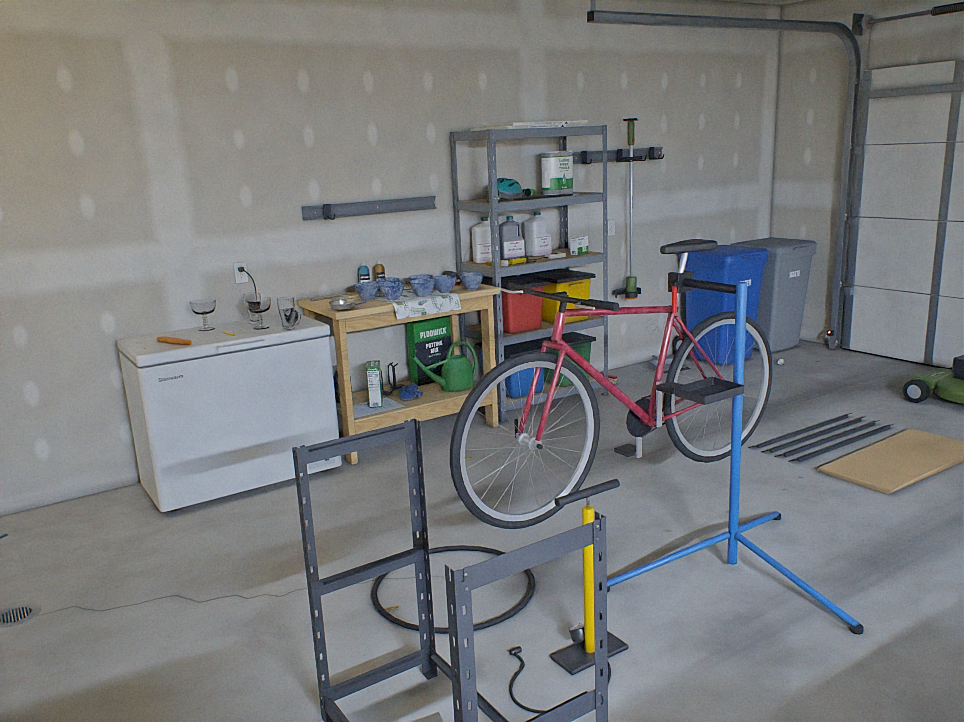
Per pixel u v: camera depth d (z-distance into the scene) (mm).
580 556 3596
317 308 4683
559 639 3009
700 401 3072
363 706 2701
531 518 3185
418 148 5188
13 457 4278
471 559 3613
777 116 6925
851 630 2978
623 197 6197
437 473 4576
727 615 3113
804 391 5712
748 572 3408
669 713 2604
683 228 6607
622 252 6300
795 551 3562
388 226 5179
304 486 2458
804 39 6600
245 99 4557
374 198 5090
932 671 2756
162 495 4127
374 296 4823
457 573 1677
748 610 3140
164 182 4413
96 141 4201
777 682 2729
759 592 3259
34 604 3424
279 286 4869
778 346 6729
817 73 6558
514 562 1761
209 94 4451
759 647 2915
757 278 6350
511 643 2998
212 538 3930
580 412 5486
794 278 6603
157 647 3083
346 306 4512
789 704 2624
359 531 3927
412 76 5072
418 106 5132
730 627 3038
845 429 4964
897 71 5972
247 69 4533
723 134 6644
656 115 6216
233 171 4596
